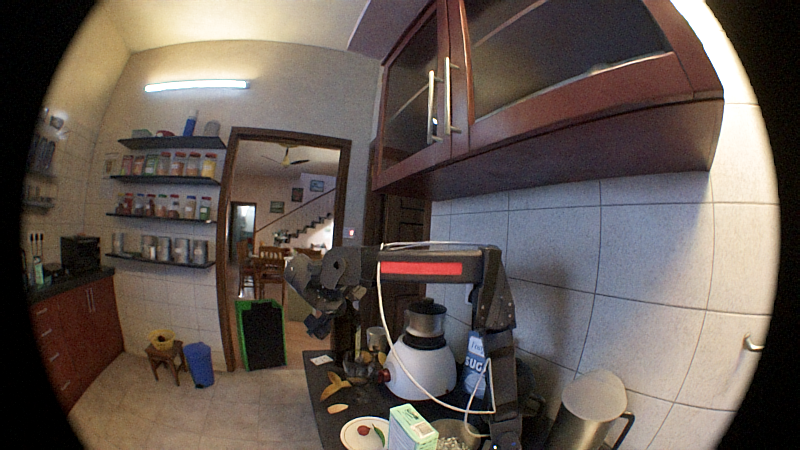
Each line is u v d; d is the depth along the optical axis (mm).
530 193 614
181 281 1384
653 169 265
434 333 608
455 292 898
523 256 628
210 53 1333
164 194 1187
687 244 212
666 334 228
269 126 1695
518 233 650
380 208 2058
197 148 1414
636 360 280
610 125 204
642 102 134
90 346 453
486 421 439
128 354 969
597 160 321
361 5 1316
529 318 583
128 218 1106
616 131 211
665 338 228
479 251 342
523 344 585
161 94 1154
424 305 632
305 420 1240
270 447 895
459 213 910
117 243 940
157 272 1270
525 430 409
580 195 469
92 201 822
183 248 1264
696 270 186
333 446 372
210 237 1514
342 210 1991
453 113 458
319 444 1039
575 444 223
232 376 1488
